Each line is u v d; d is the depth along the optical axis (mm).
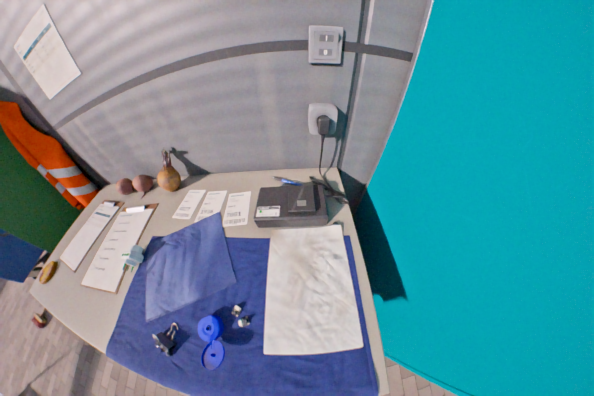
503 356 84
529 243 95
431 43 201
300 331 225
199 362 173
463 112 181
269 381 165
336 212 411
